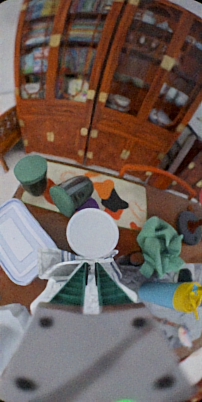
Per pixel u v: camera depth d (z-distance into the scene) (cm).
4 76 75.5
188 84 72.0
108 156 145.4
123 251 39.4
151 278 35.6
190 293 17.2
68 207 33.4
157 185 74.8
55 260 24.3
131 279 34.5
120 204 47.0
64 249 35.9
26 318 20.2
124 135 117.0
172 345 21.1
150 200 52.3
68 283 9.5
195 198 178.0
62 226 39.2
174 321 27.4
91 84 75.6
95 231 27.9
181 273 35.1
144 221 45.7
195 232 46.3
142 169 63.8
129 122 103.9
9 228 25.2
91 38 39.1
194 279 37.3
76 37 37.8
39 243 25.6
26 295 26.0
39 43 36.7
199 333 22.9
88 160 155.6
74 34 34.8
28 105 93.0
